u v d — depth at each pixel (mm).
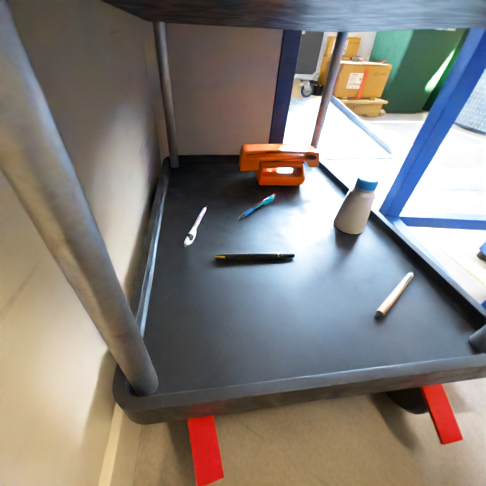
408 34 1831
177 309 334
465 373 277
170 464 328
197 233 466
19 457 146
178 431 356
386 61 2060
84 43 263
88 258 126
